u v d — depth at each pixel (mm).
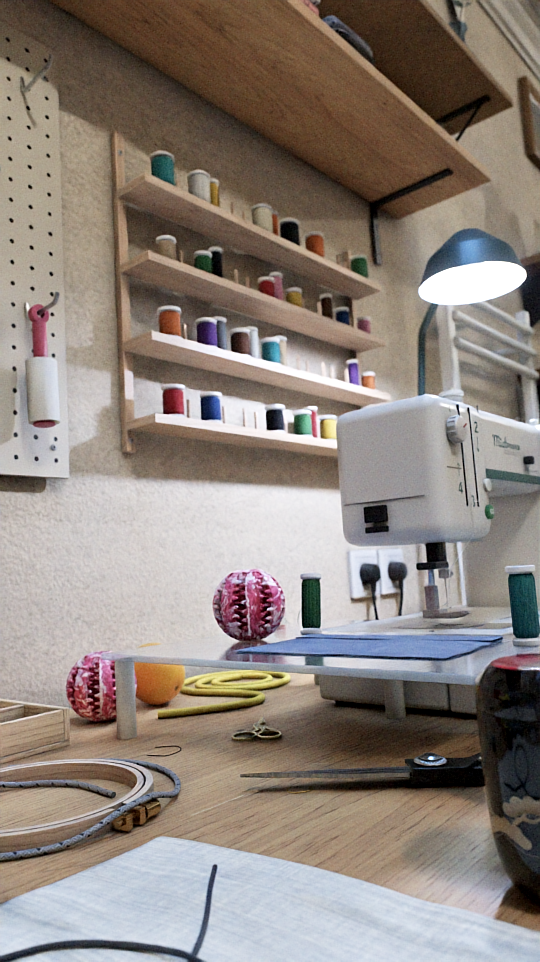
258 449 1114
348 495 711
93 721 704
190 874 331
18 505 793
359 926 277
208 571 1000
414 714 654
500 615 778
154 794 422
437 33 1440
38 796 475
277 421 1063
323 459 1241
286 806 426
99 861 360
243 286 1025
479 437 719
